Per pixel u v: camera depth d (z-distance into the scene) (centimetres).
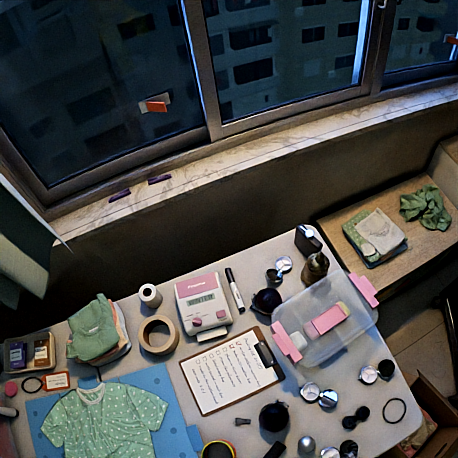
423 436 101.8
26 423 72.4
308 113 96.2
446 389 121.8
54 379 79.5
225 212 109.6
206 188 92.0
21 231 69.0
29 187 81.5
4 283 69.6
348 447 61.2
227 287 90.3
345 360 74.7
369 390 69.3
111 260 106.3
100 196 91.5
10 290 71.6
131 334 85.8
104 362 80.4
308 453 63.2
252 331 82.1
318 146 95.5
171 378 78.0
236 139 94.6
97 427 70.8
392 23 75.6
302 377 74.1
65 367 81.8
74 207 90.4
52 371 81.3
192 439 67.7
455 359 115.3
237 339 81.4
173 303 89.6
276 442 64.2
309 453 63.2
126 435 69.3
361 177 125.9
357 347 75.9
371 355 74.1
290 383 73.7
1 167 68.8
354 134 97.1
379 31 77.7
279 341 67.9
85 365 81.8
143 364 80.7
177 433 69.2
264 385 74.0
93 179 90.2
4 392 77.8
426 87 104.6
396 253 116.2
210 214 107.3
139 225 97.9
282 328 69.8
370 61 87.1
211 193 99.0
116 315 85.8
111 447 67.6
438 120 113.8
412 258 115.3
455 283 121.1
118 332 81.6
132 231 98.8
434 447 99.4
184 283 84.3
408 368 132.4
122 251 104.8
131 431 69.8
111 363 81.6
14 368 81.1
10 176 72.1
